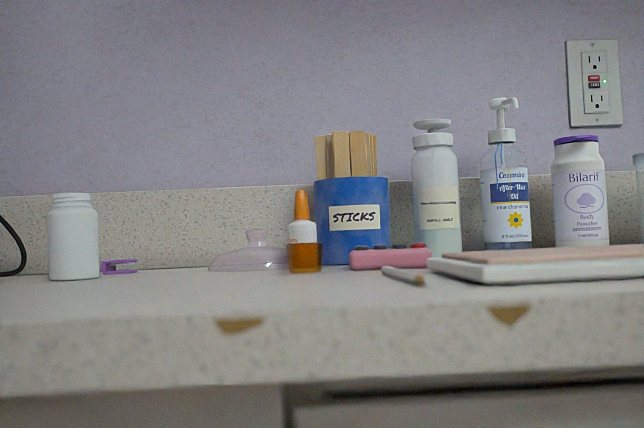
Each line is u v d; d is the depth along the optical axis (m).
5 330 0.263
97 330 0.264
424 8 0.783
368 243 0.639
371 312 0.267
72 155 0.765
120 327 0.264
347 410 0.294
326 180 0.650
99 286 0.475
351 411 0.294
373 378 0.311
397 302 0.276
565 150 0.685
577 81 0.780
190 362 0.264
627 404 0.297
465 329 0.268
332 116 0.775
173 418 0.288
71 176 0.763
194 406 0.288
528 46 0.785
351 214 0.637
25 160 0.763
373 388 0.311
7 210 0.743
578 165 0.672
